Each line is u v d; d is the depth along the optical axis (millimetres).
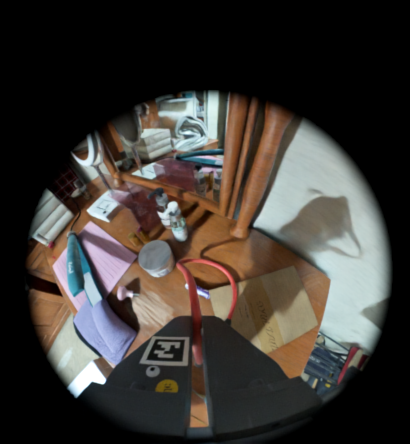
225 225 303
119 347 179
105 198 326
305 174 148
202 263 264
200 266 261
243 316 219
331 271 260
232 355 56
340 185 124
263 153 115
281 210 234
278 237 300
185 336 71
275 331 209
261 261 268
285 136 119
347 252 194
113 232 297
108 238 286
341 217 158
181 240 272
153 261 219
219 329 81
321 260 260
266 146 106
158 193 203
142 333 209
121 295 209
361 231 146
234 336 73
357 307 268
